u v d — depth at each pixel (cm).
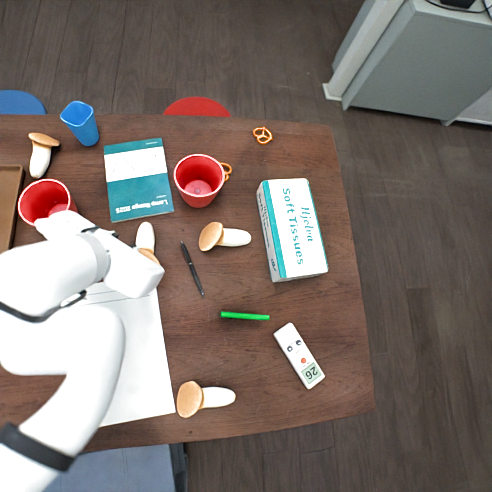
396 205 171.7
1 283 25.6
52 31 163.4
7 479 18.8
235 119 78.4
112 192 65.6
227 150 75.1
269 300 66.1
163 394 56.5
